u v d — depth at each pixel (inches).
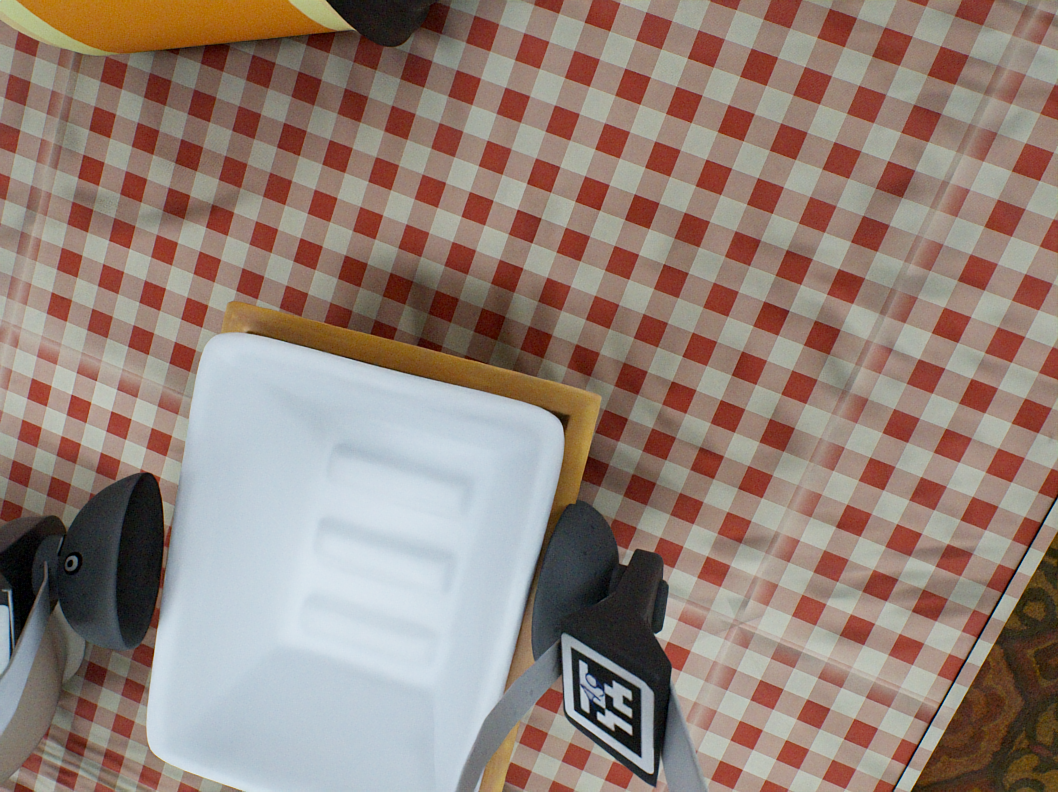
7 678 2.68
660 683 2.71
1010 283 5.18
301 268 5.92
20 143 6.10
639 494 5.82
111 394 6.35
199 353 6.17
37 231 6.20
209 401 4.14
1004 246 5.15
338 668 5.43
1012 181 5.07
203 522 4.34
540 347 5.74
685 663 5.99
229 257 5.99
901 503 5.53
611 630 3.08
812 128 5.20
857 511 5.59
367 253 5.82
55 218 6.16
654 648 2.93
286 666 5.36
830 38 5.09
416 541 5.20
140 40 4.84
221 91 5.78
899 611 5.67
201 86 5.80
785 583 5.76
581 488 5.88
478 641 4.42
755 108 5.24
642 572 3.90
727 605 5.86
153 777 6.94
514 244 5.64
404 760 4.84
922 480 5.48
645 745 2.90
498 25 5.40
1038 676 33.91
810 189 5.27
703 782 2.26
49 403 6.45
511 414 3.86
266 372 4.23
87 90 5.94
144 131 5.92
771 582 5.78
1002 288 5.19
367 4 4.02
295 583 5.37
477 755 2.50
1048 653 33.67
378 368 3.99
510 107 5.48
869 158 5.18
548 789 6.36
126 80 5.88
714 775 6.11
